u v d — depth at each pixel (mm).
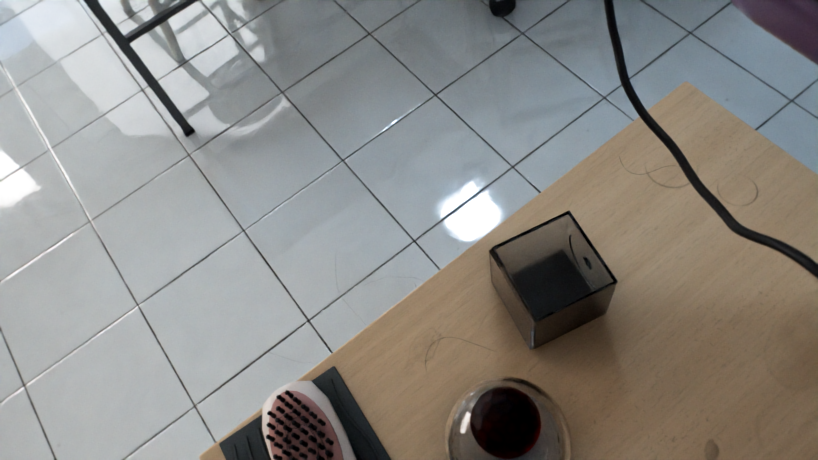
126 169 1755
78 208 1717
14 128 1889
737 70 1608
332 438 549
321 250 1548
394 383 605
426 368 607
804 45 366
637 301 606
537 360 595
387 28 1852
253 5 1980
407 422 586
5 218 1739
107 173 1758
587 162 683
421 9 1866
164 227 1648
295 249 1560
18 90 1961
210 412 1404
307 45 1868
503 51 1748
